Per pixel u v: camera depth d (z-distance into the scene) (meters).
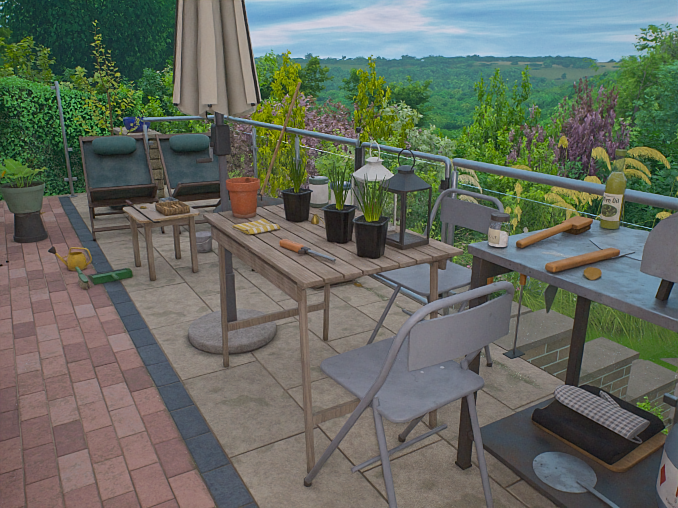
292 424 2.154
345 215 1.926
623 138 8.895
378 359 1.713
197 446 2.025
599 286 1.356
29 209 4.400
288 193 2.211
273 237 2.046
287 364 2.597
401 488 1.821
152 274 3.621
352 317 3.096
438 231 7.053
